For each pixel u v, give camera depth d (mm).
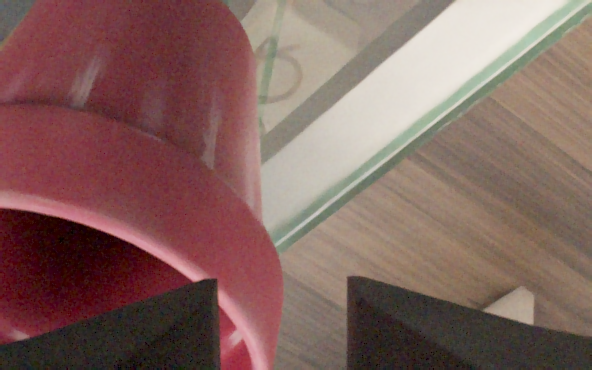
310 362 2408
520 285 2200
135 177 391
